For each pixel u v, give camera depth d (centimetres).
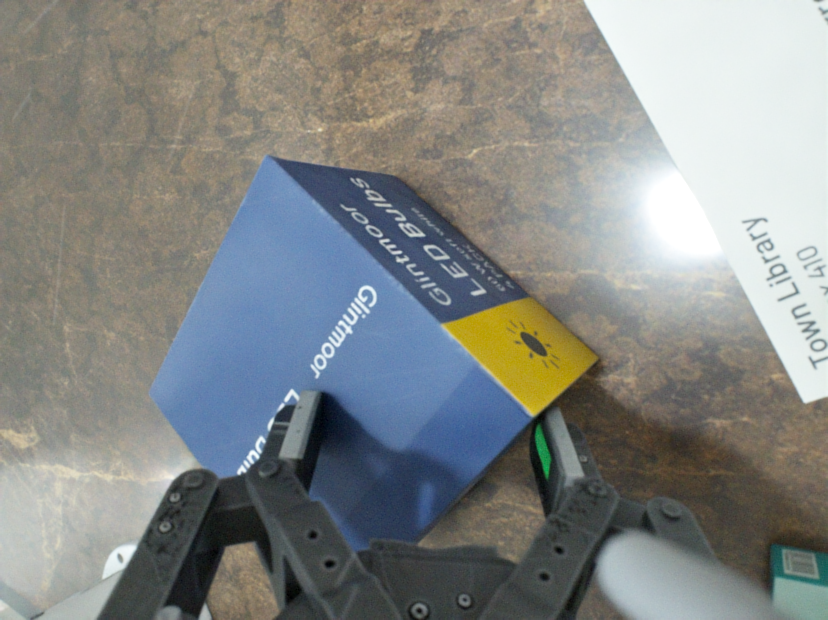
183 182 34.4
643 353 21.9
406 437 17.8
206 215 33.7
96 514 44.9
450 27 24.3
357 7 26.5
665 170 20.7
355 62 27.0
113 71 36.6
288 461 16.0
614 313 22.3
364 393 18.5
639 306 21.8
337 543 12.6
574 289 23.0
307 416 17.7
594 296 22.6
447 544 27.8
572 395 23.6
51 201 42.5
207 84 32.3
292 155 29.7
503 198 24.0
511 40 23.0
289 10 28.6
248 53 30.4
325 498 20.0
